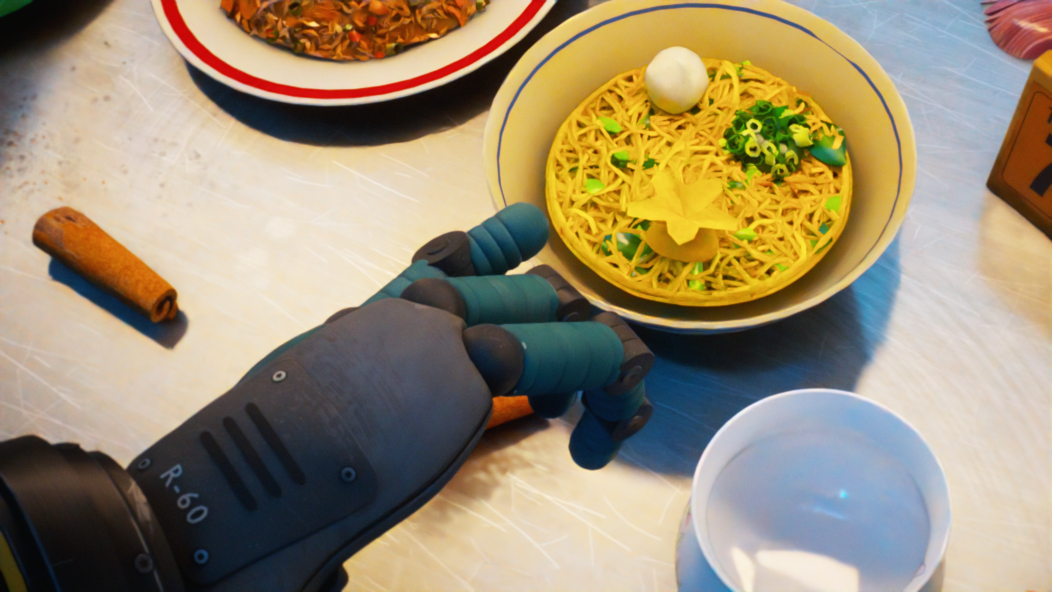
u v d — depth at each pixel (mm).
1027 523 577
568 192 625
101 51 758
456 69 714
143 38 763
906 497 553
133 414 621
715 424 612
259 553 255
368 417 272
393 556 578
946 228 672
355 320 290
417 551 579
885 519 562
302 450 265
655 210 595
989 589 560
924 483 511
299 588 260
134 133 722
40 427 617
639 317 562
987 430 605
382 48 725
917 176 691
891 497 561
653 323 561
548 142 658
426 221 683
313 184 698
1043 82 632
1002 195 679
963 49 741
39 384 630
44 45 762
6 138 722
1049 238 666
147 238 681
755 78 668
